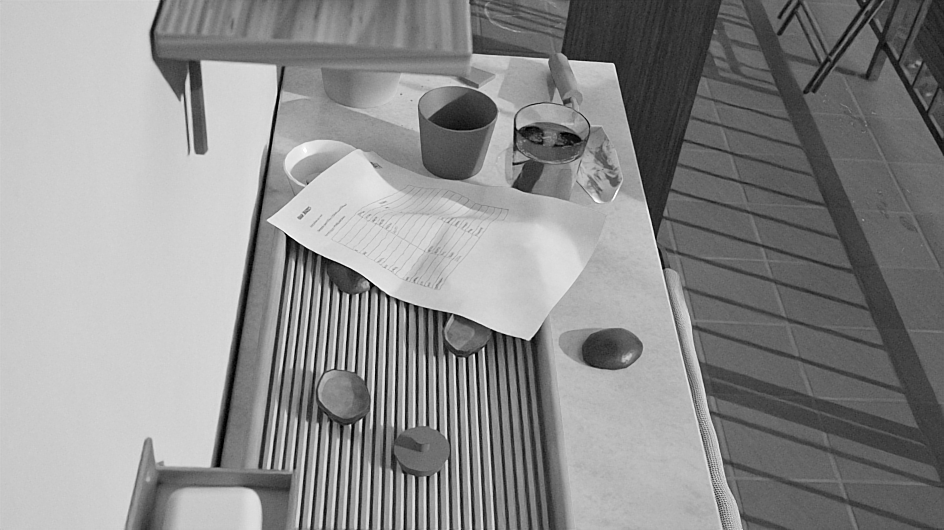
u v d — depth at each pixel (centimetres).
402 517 92.8
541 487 96.3
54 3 42.3
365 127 134.3
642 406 106.0
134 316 59.8
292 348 105.2
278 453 96.1
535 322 108.1
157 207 64.7
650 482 99.5
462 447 98.7
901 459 212.7
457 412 102.2
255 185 118.4
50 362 44.2
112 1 51.4
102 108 50.5
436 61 61.3
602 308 115.4
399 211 120.0
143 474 62.5
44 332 43.1
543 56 305.6
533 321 108.2
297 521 91.5
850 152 286.5
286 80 139.9
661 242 252.6
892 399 224.0
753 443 211.9
